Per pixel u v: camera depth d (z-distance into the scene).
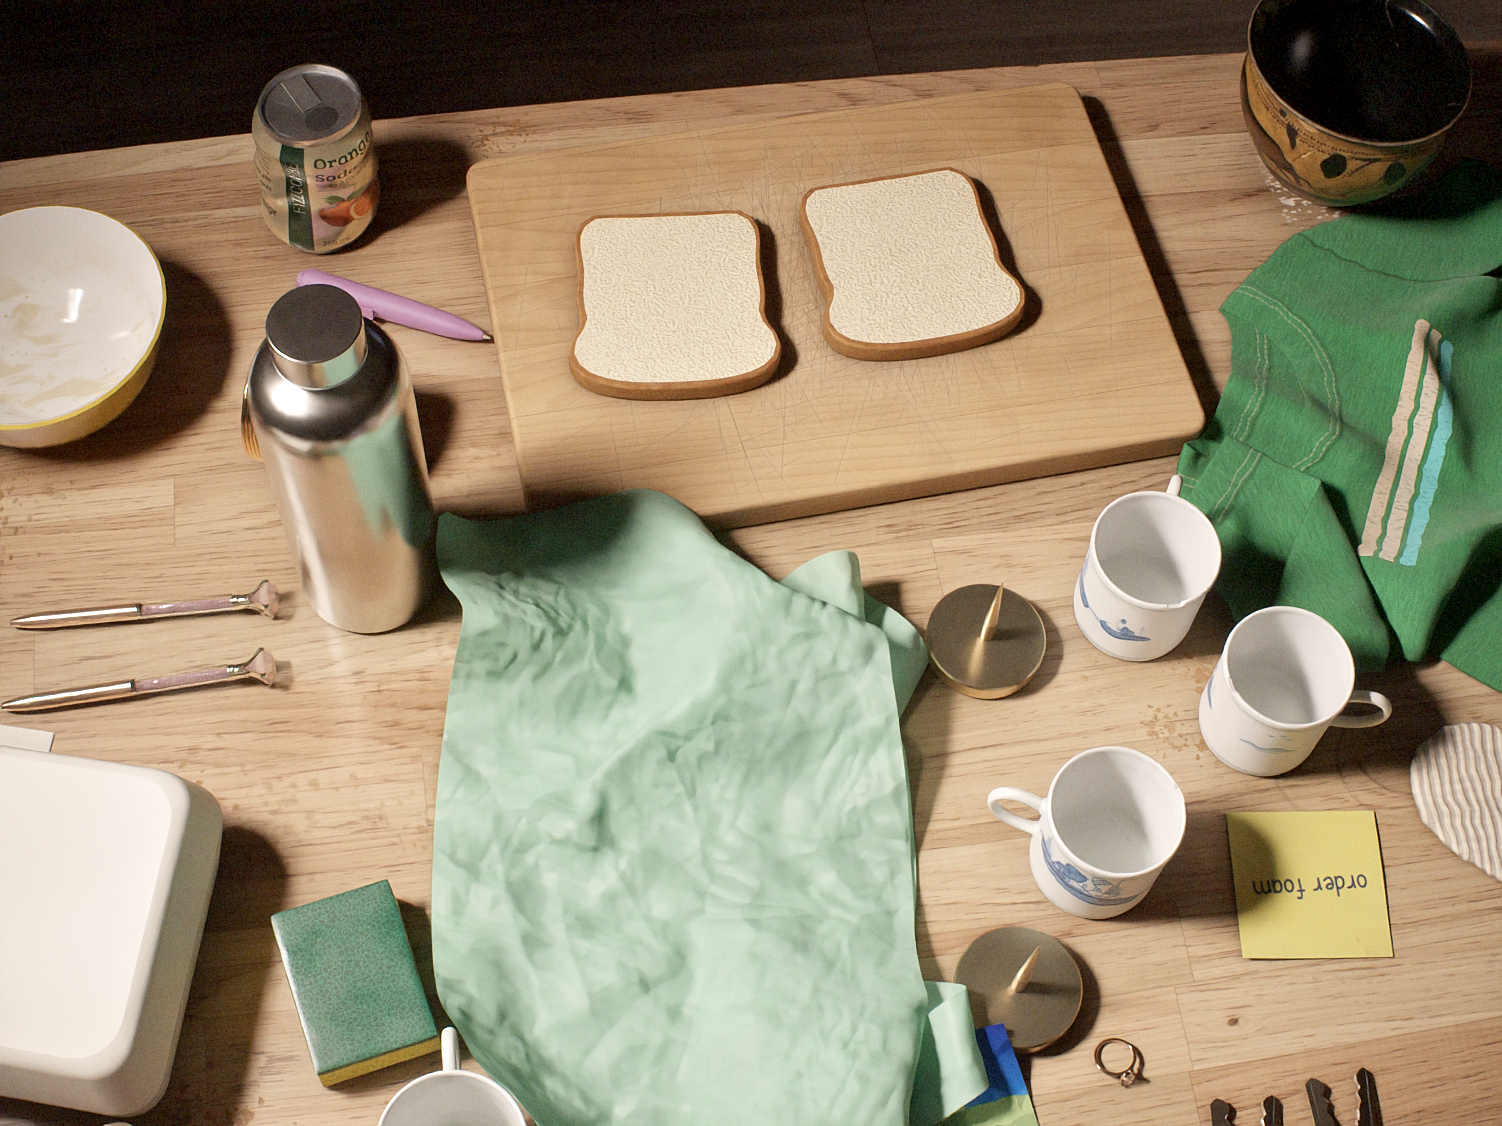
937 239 1.140
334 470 0.908
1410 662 1.062
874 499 1.088
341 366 0.873
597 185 1.165
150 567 1.059
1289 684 1.047
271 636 1.043
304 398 0.888
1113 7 2.520
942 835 1.005
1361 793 1.024
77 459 1.089
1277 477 1.105
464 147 1.204
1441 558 1.058
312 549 0.976
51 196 1.176
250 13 2.461
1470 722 1.046
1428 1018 0.967
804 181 1.173
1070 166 1.187
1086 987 0.970
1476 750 1.032
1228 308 1.166
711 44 2.460
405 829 0.995
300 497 0.933
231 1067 0.933
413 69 2.423
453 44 2.445
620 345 1.096
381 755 1.014
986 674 1.035
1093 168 1.187
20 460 1.088
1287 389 1.137
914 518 1.092
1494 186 1.200
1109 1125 0.937
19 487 1.079
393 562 0.992
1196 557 1.044
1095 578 1.018
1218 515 1.095
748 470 1.077
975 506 1.098
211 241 1.164
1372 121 1.208
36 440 1.048
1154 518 1.046
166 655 1.035
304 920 0.943
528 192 1.161
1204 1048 0.957
